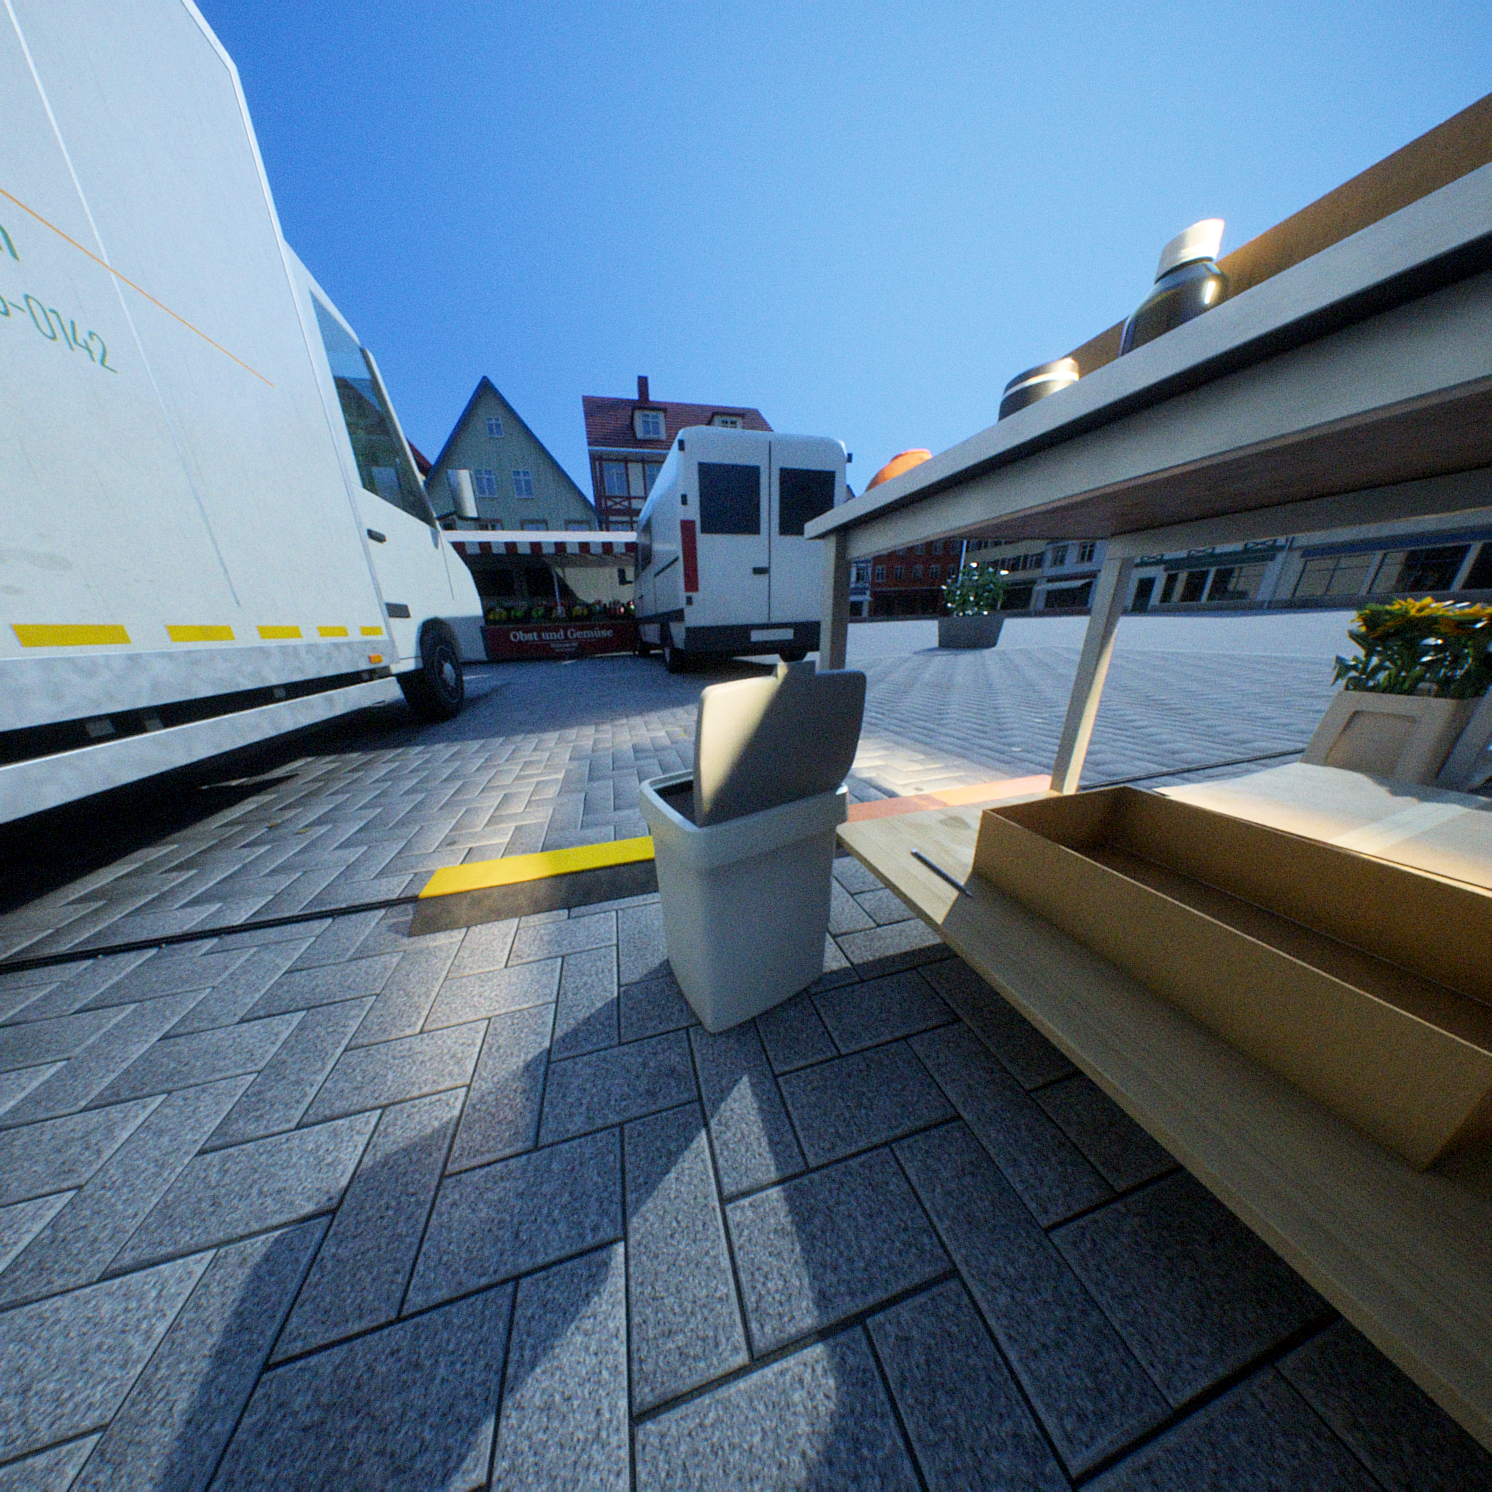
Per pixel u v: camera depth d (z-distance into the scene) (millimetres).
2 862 1283
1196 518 665
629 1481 315
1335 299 182
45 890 1128
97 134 1052
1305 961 471
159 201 1195
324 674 1644
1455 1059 279
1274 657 4524
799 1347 370
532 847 1234
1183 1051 386
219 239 1387
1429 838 795
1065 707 2690
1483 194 151
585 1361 364
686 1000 709
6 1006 758
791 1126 531
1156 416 275
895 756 1887
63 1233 459
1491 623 1115
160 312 1161
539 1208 463
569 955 822
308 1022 700
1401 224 166
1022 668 4526
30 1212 477
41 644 839
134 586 1018
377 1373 363
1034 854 558
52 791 846
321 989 765
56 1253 444
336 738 2705
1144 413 281
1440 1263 258
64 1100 595
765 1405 341
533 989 745
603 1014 691
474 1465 321
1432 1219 276
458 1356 370
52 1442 340
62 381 923
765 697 471
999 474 386
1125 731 2117
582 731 2597
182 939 901
